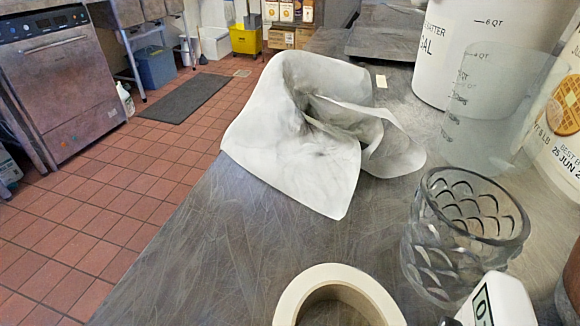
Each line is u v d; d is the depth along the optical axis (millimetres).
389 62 744
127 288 241
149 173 1758
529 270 260
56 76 1651
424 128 468
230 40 3783
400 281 250
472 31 429
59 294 1139
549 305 235
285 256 269
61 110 1709
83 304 1109
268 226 297
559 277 241
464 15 430
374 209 319
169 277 250
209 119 2325
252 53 3526
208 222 301
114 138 2074
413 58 703
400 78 651
